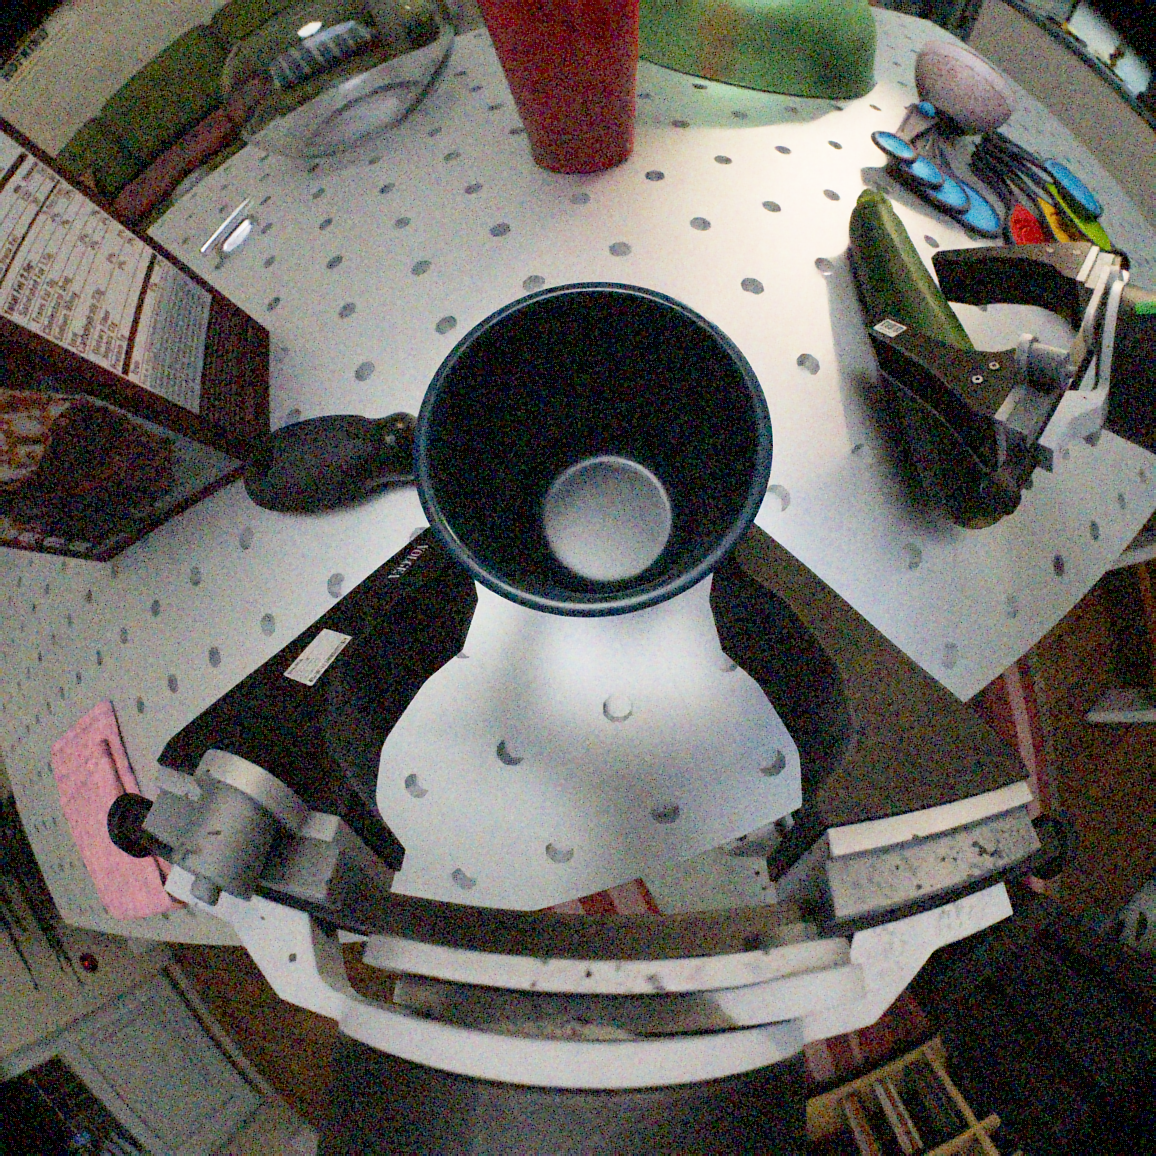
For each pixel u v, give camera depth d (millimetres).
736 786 180
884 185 198
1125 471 159
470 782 194
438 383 100
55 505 153
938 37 211
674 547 181
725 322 201
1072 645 742
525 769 192
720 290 203
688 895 396
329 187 251
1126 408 68
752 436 92
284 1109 816
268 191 264
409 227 232
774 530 189
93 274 98
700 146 216
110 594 238
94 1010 519
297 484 189
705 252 206
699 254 207
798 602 86
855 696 66
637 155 220
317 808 55
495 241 222
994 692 768
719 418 112
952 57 118
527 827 189
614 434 180
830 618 82
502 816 191
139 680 227
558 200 221
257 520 222
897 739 58
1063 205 146
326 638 83
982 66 106
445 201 232
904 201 196
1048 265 96
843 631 79
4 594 279
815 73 190
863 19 134
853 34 147
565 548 188
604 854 183
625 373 131
